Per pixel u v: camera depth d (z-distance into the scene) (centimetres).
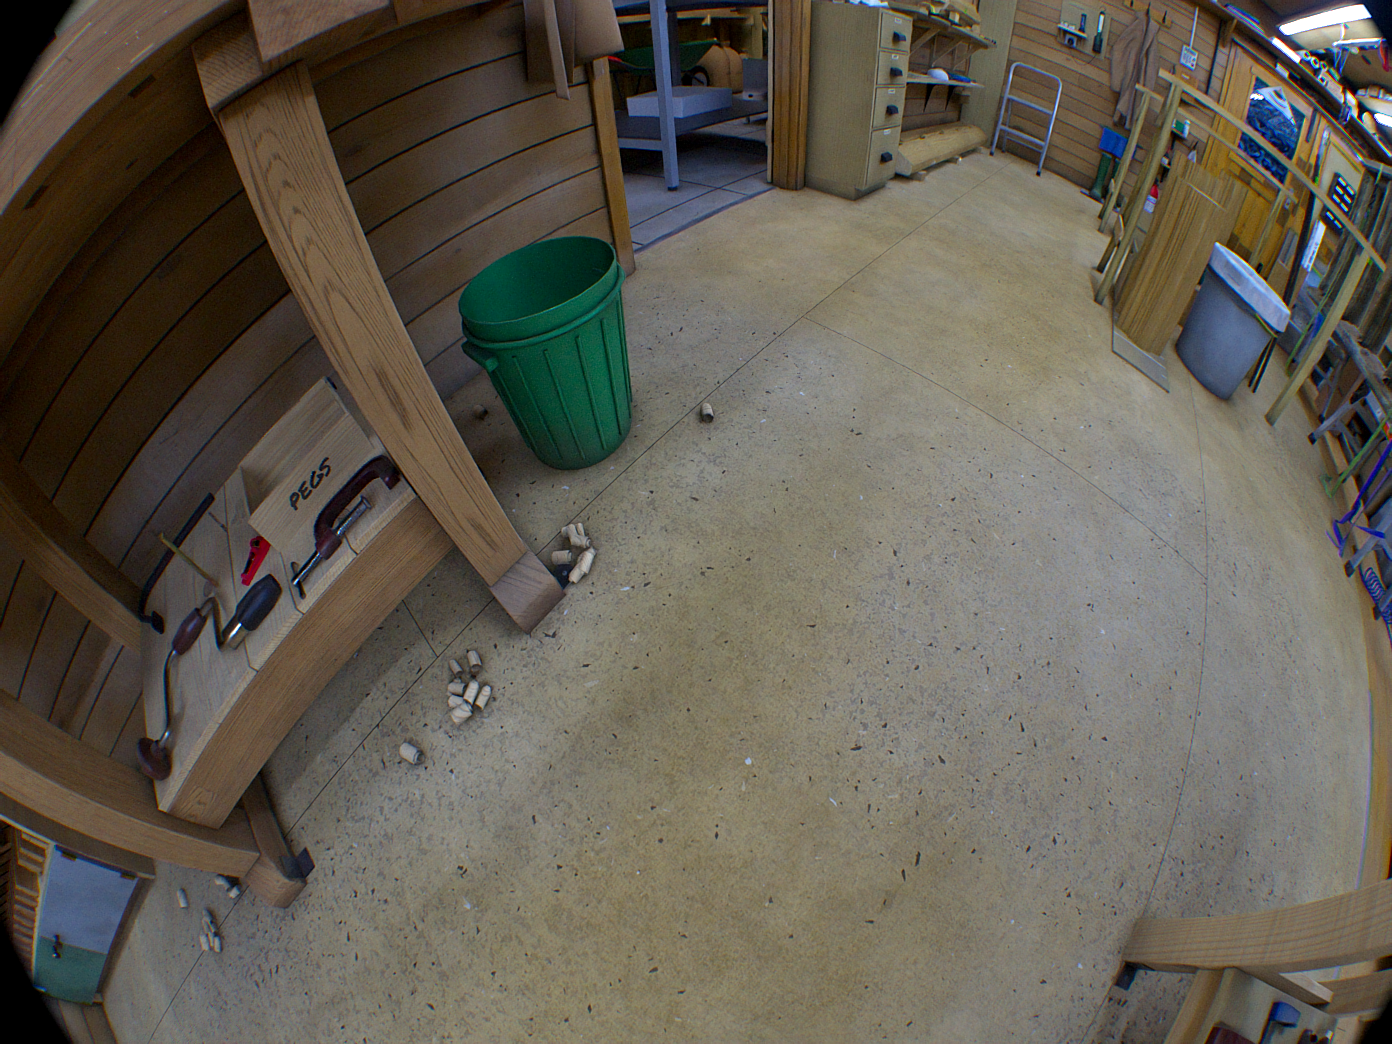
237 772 36.0
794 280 124.5
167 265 32.1
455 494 52.3
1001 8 177.8
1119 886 41.1
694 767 59.3
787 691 64.6
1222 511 76.5
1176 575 68.7
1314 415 106.4
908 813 53.9
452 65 56.9
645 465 88.1
